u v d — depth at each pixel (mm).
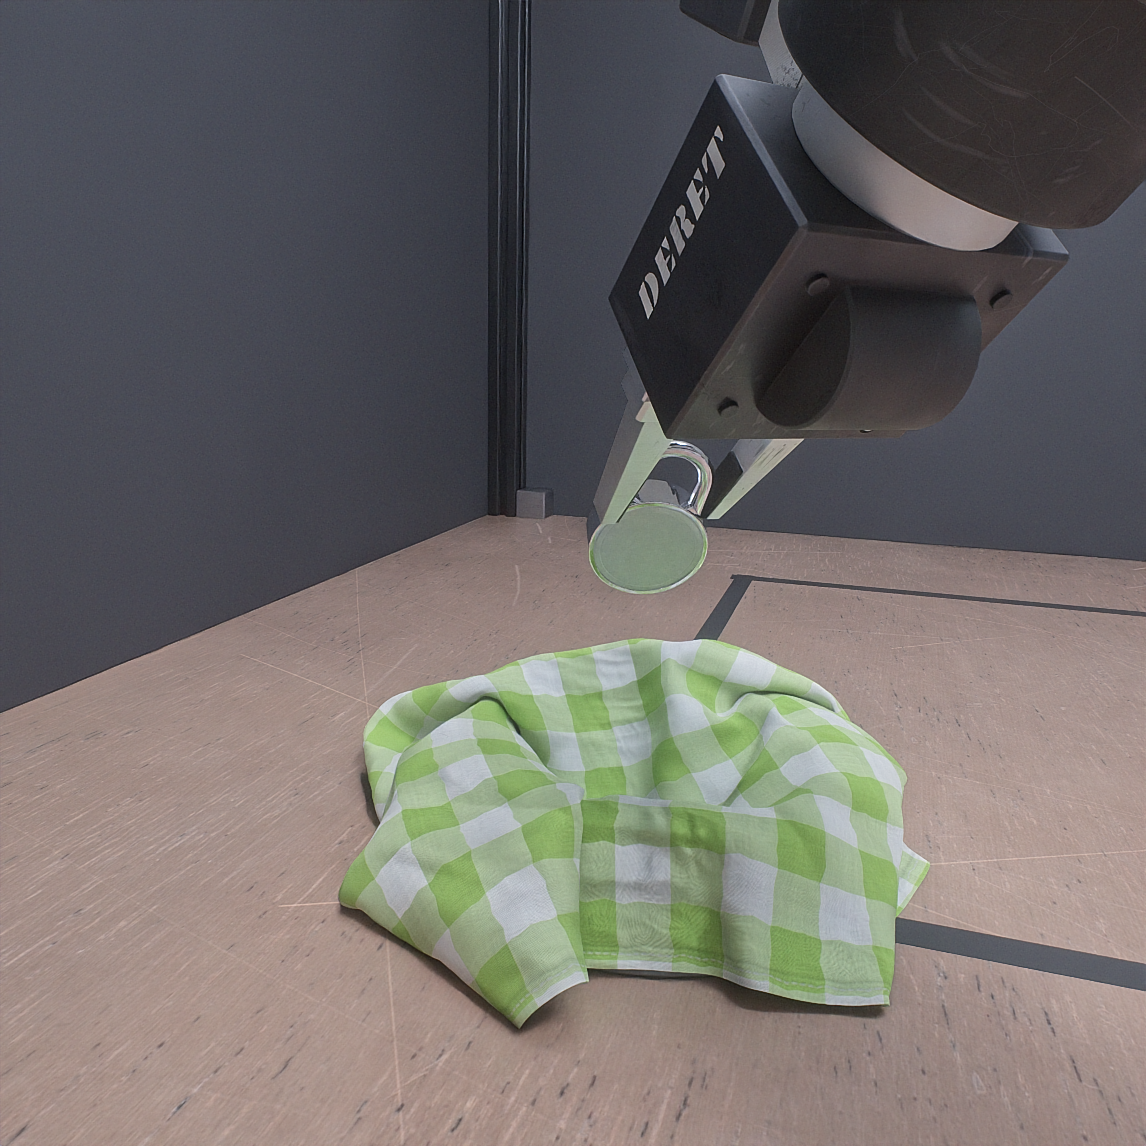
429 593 839
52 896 369
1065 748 536
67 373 571
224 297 701
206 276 680
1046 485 1066
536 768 381
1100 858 417
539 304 1198
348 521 903
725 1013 313
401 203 944
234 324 715
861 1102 277
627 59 1102
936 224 229
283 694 588
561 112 1138
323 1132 262
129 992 316
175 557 677
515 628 740
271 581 791
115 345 605
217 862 396
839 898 340
